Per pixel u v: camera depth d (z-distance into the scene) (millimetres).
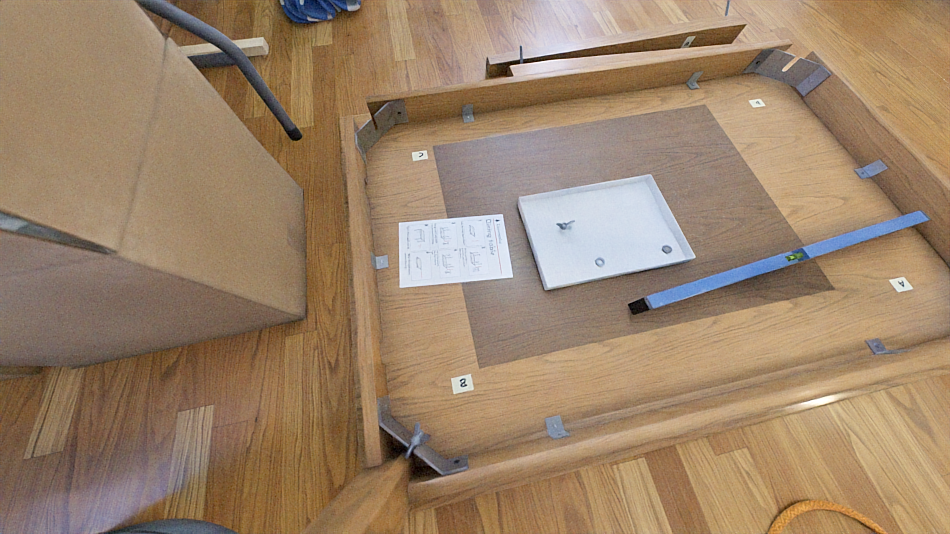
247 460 451
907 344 506
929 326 519
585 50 763
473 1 905
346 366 504
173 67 343
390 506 296
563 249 565
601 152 658
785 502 439
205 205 350
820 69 683
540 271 538
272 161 532
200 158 356
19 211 188
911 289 544
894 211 608
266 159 512
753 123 696
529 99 692
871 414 484
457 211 597
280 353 510
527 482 427
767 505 437
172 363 502
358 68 785
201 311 389
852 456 462
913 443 469
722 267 557
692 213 601
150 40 319
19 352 380
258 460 451
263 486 439
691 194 618
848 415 484
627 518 429
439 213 594
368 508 260
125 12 294
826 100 685
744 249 571
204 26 465
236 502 431
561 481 445
